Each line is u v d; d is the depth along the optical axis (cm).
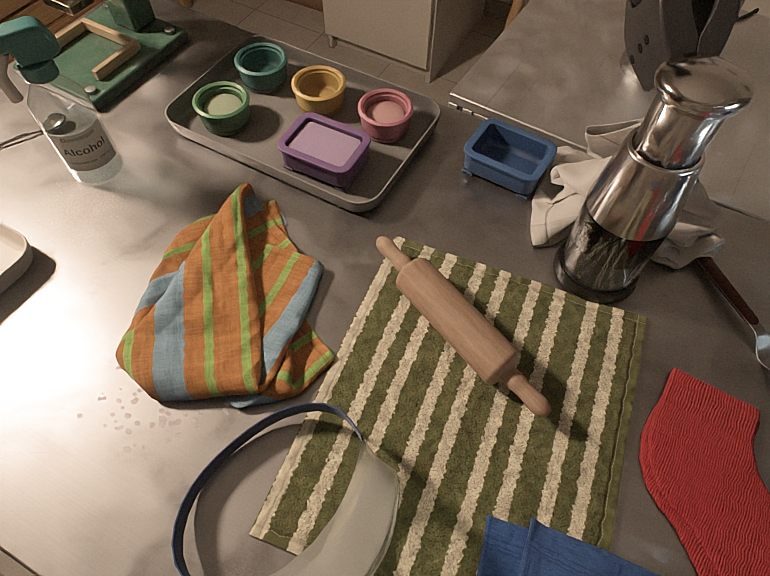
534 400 48.0
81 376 52.3
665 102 40.7
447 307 51.5
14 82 74.3
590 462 48.2
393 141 68.9
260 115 71.4
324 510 45.8
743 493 46.8
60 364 52.9
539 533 44.5
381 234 61.7
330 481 47.0
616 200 47.6
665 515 46.4
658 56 47.5
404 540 44.7
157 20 79.6
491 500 46.4
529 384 48.9
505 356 48.7
